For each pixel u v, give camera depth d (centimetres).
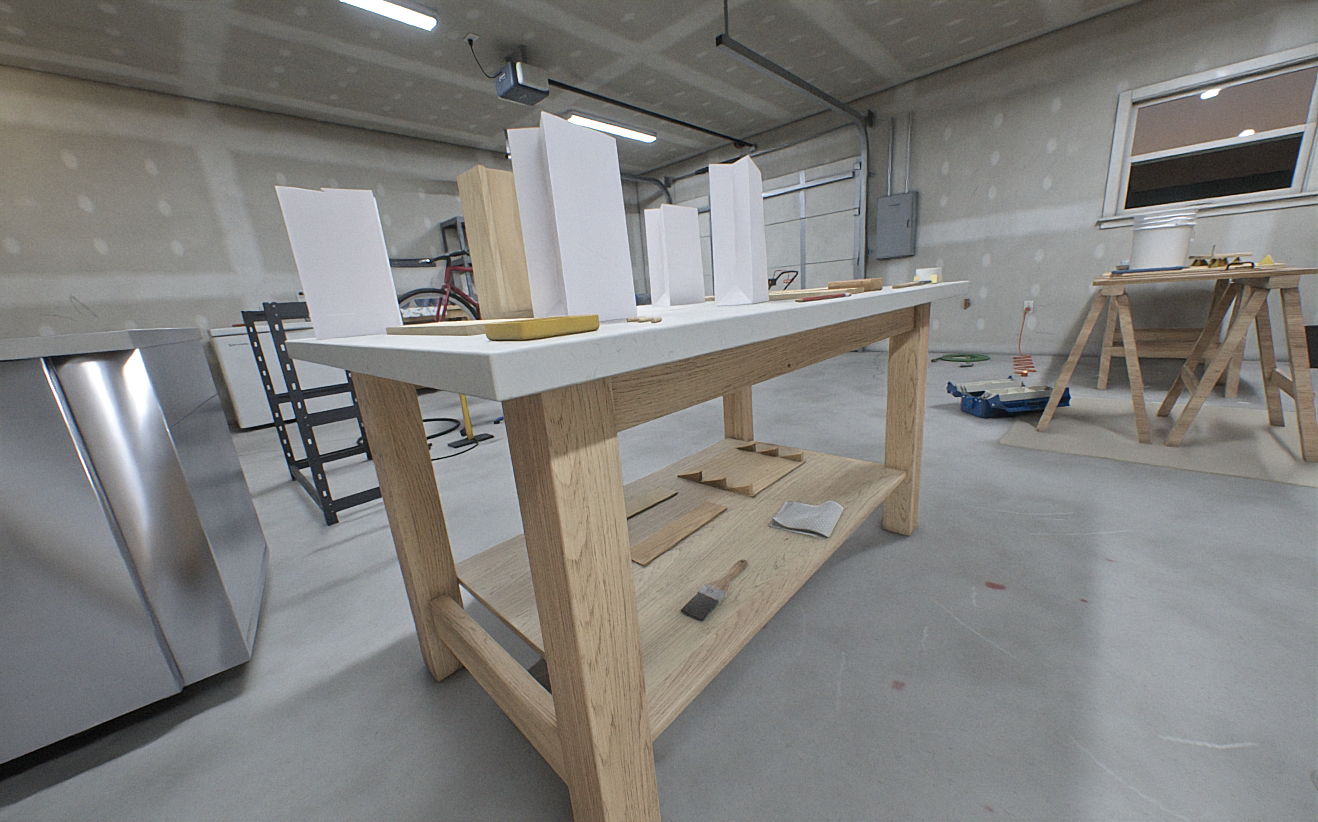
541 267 63.2
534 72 339.3
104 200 348.1
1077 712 86.7
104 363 85.9
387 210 483.2
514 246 94.6
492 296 94.9
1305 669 91.7
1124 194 374.8
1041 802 72.6
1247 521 143.0
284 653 119.2
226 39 302.4
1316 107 309.2
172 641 97.2
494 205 90.7
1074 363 218.6
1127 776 75.3
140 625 92.0
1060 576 124.7
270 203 416.2
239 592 110.9
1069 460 197.5
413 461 96.4
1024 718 86.3
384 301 85.7
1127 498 162.4
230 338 363.5
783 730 87.8
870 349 538.7
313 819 78.7
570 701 55.8
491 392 32.5
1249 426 218.9
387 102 409.1
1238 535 136.3
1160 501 158.7
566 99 432.0
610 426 50.4
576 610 49.8
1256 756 76.7
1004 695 91.3
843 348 98.8
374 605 136.1
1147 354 286.8
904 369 138.5
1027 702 89.4
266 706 102.9
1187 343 293.4
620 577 54.1
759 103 477.7
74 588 85.9
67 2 258.3
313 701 103.3
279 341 173.9
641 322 53.3
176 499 94.5
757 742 85.8
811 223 544.9
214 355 400.7
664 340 43.8
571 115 457.0
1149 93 350.4
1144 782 74.2
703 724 90.3
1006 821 70.5
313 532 186.9
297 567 160.9
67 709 87.6
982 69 413.8
